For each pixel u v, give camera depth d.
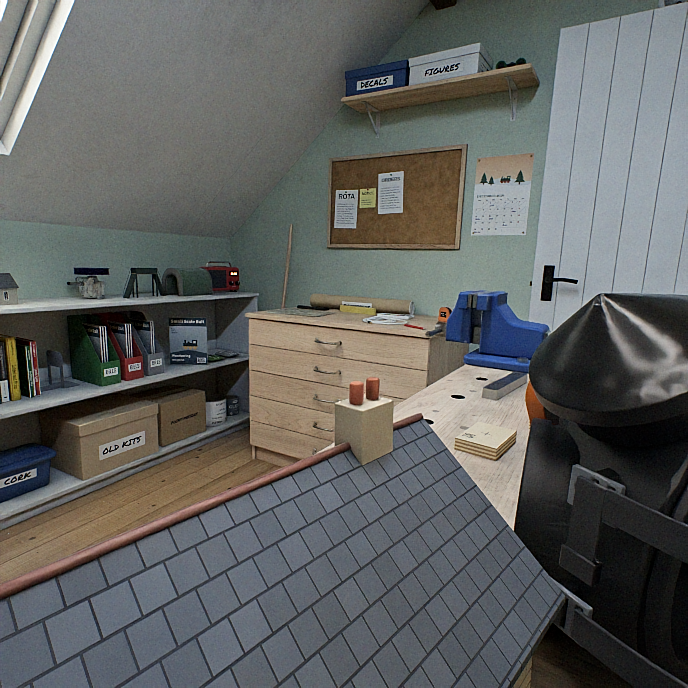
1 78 1.645
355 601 0.111
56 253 2.217
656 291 1.813
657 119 1.739
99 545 0.091
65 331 2.276
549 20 2.033
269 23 1.892
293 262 2.908
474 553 0.140
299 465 0.129
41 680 0.076
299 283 2.907
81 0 1.470
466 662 0.114
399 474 0.147
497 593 0.134
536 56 2.075
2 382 1.892
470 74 2.019
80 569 0.088
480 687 0.112
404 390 1.967
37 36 1.558
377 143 2.512
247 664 0.091
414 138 2.404
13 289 1.870
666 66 1.707
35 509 1.934
